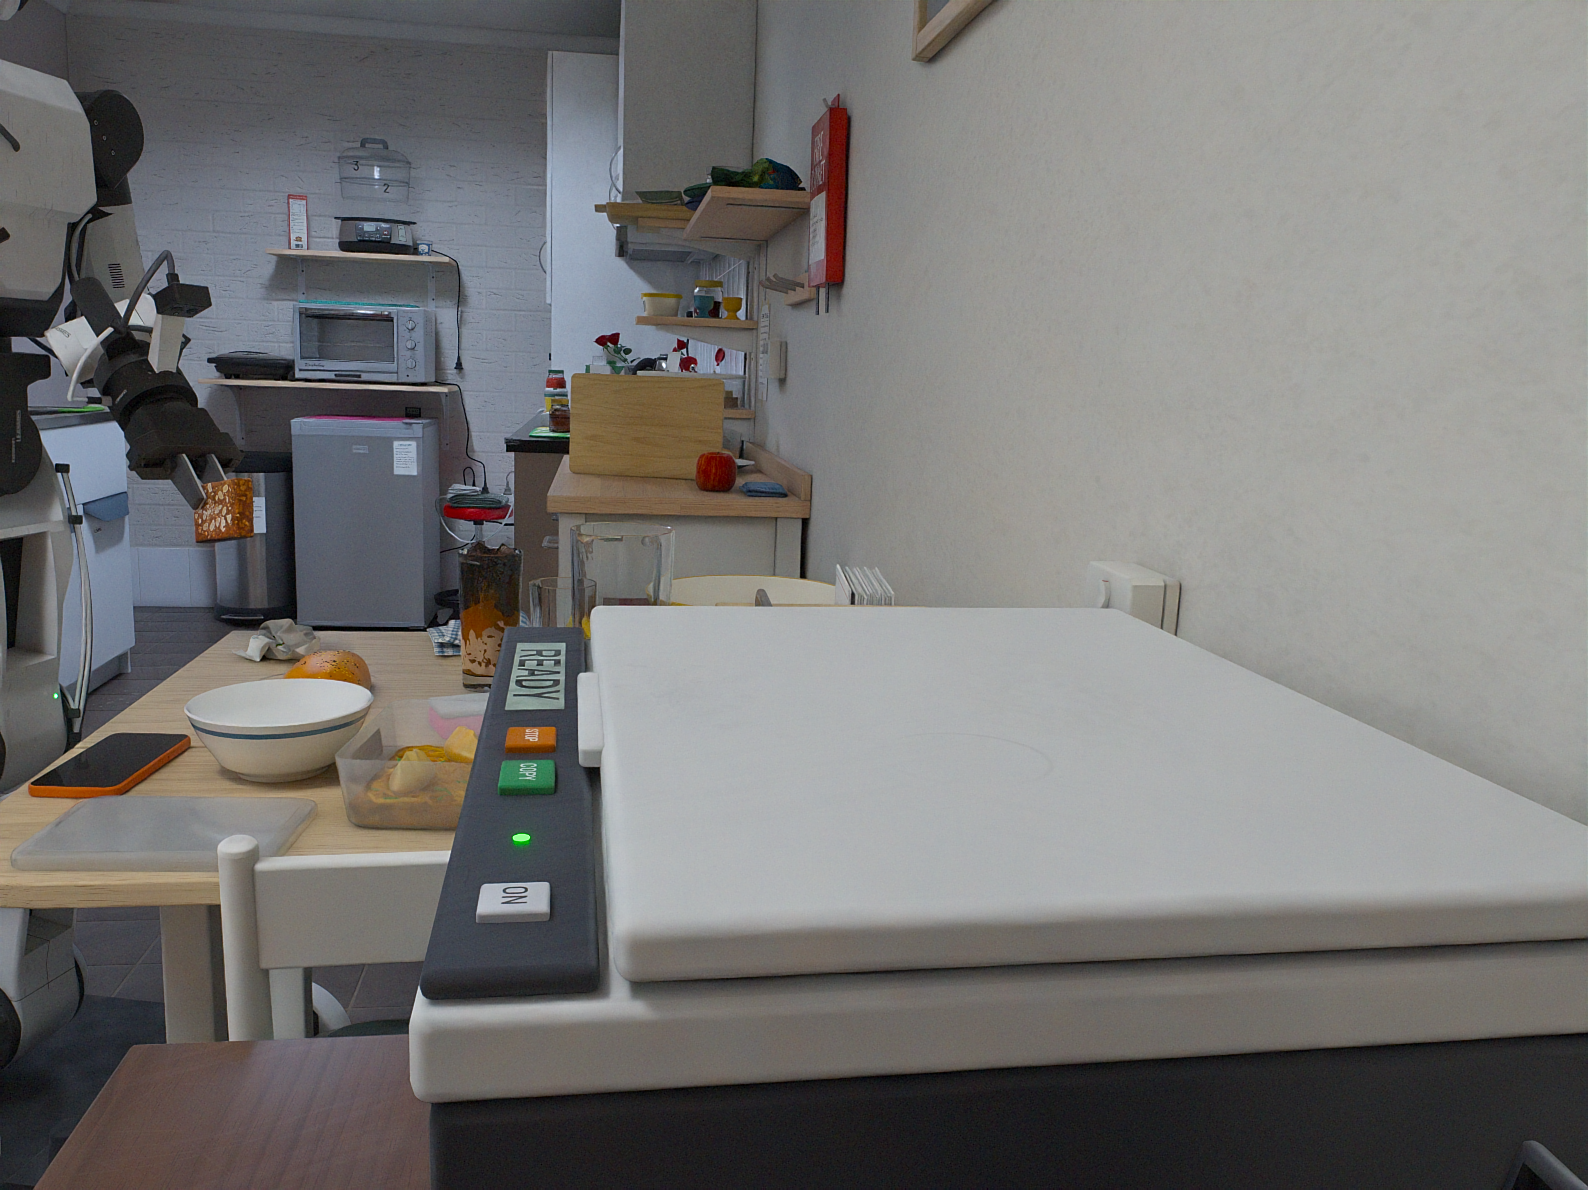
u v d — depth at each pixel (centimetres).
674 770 38.2
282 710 114.2
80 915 247.3
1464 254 53.0
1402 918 31.1
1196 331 77.0
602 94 469.7
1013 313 111.7
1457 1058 31.9
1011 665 53.7
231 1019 80.9
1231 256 72.8
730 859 31.5
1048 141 103.4
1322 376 63.4
